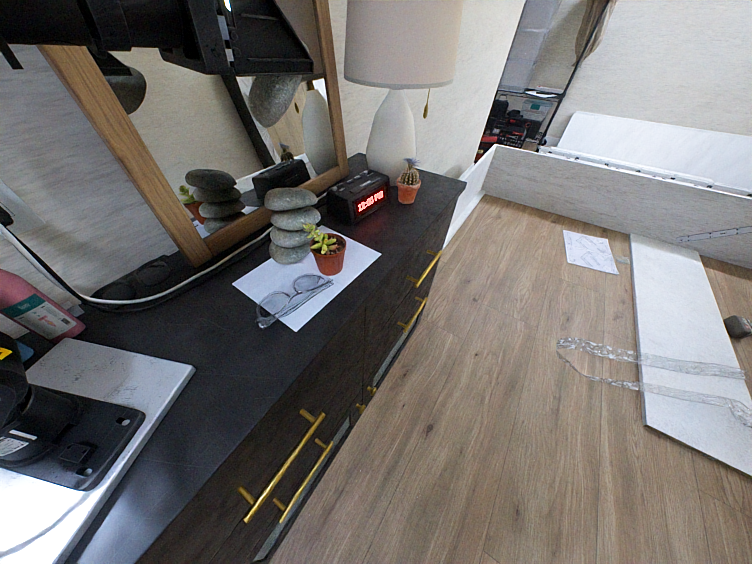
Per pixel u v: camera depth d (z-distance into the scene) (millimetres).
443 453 998
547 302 1525
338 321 416
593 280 1657
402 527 854
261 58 224
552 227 2056
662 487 938
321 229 586
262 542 585
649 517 881
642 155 2810
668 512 891
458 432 1048
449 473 955
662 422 1067
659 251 1836
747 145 2454
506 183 2264
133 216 461
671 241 1896
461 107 1652
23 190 348
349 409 763
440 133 1536
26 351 359
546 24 2479
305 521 860
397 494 912
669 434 1036
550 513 884
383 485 928
